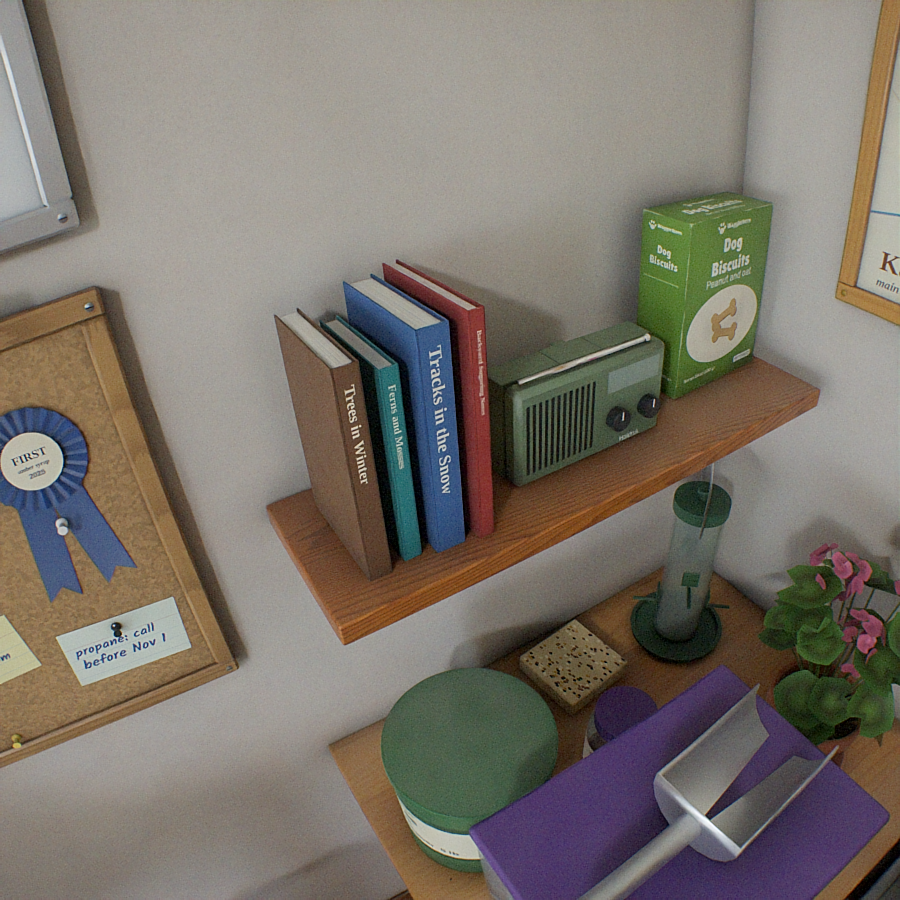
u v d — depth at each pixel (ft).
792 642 2.500
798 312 2.620
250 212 1.716
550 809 1.754
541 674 3.119
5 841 2.288
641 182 2.335
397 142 1.822
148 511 1.943
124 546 1.953
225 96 1.527
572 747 2.888
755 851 1.564
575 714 3.029
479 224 2.093
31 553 1.796
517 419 2.002
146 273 1.652
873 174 2.031
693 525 2.823
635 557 3.547
